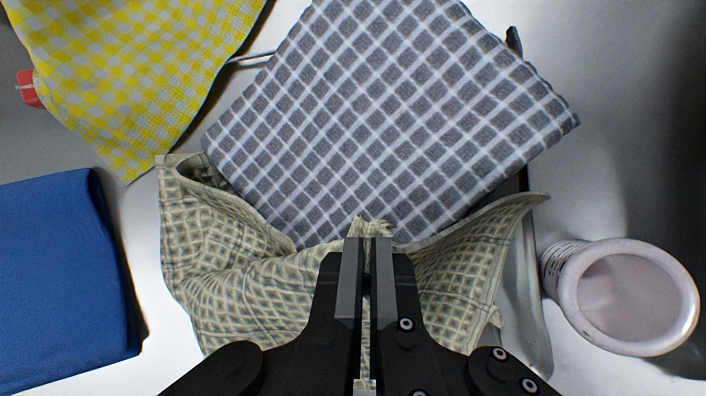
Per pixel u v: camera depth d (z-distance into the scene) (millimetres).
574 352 258
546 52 258
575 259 207
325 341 77
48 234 279
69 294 280
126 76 263
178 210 267
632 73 254
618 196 255
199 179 236
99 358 277
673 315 206
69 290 280
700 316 251
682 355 252
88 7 263
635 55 254
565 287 207
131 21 276
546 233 259
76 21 258
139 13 279
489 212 199
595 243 207
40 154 292
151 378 285
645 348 203
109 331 275
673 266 201
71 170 284
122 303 279
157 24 278
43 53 246
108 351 273
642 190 253
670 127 252
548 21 258
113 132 269
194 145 282
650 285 221
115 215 288
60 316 278
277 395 74
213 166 232
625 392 255
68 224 277
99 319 276
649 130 253
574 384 258
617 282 245
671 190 252
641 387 254
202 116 281
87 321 276
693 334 252
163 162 261
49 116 291
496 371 72
